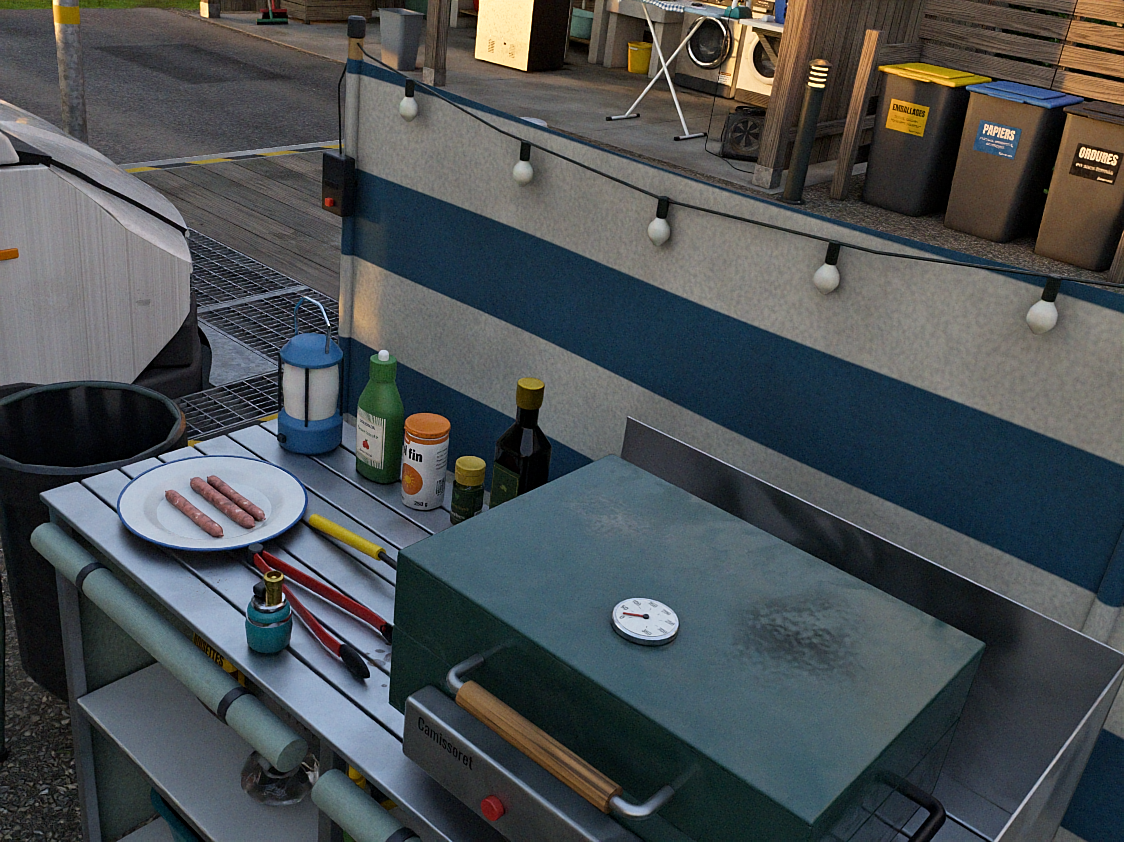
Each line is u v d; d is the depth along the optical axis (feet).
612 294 5.739
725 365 5.354
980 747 3.960
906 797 3.417
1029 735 3.821
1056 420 4.406
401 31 29.183
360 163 6.788
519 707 3.326
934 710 3.240
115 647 5.699
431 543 3.582
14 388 10.384
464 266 6.453
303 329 13.763
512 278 6.228
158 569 4.647
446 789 3.746
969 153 20.931
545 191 5.872
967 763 4.013
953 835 3.825
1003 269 4.299
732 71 31.215
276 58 29.348
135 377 11.386
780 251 4.985
